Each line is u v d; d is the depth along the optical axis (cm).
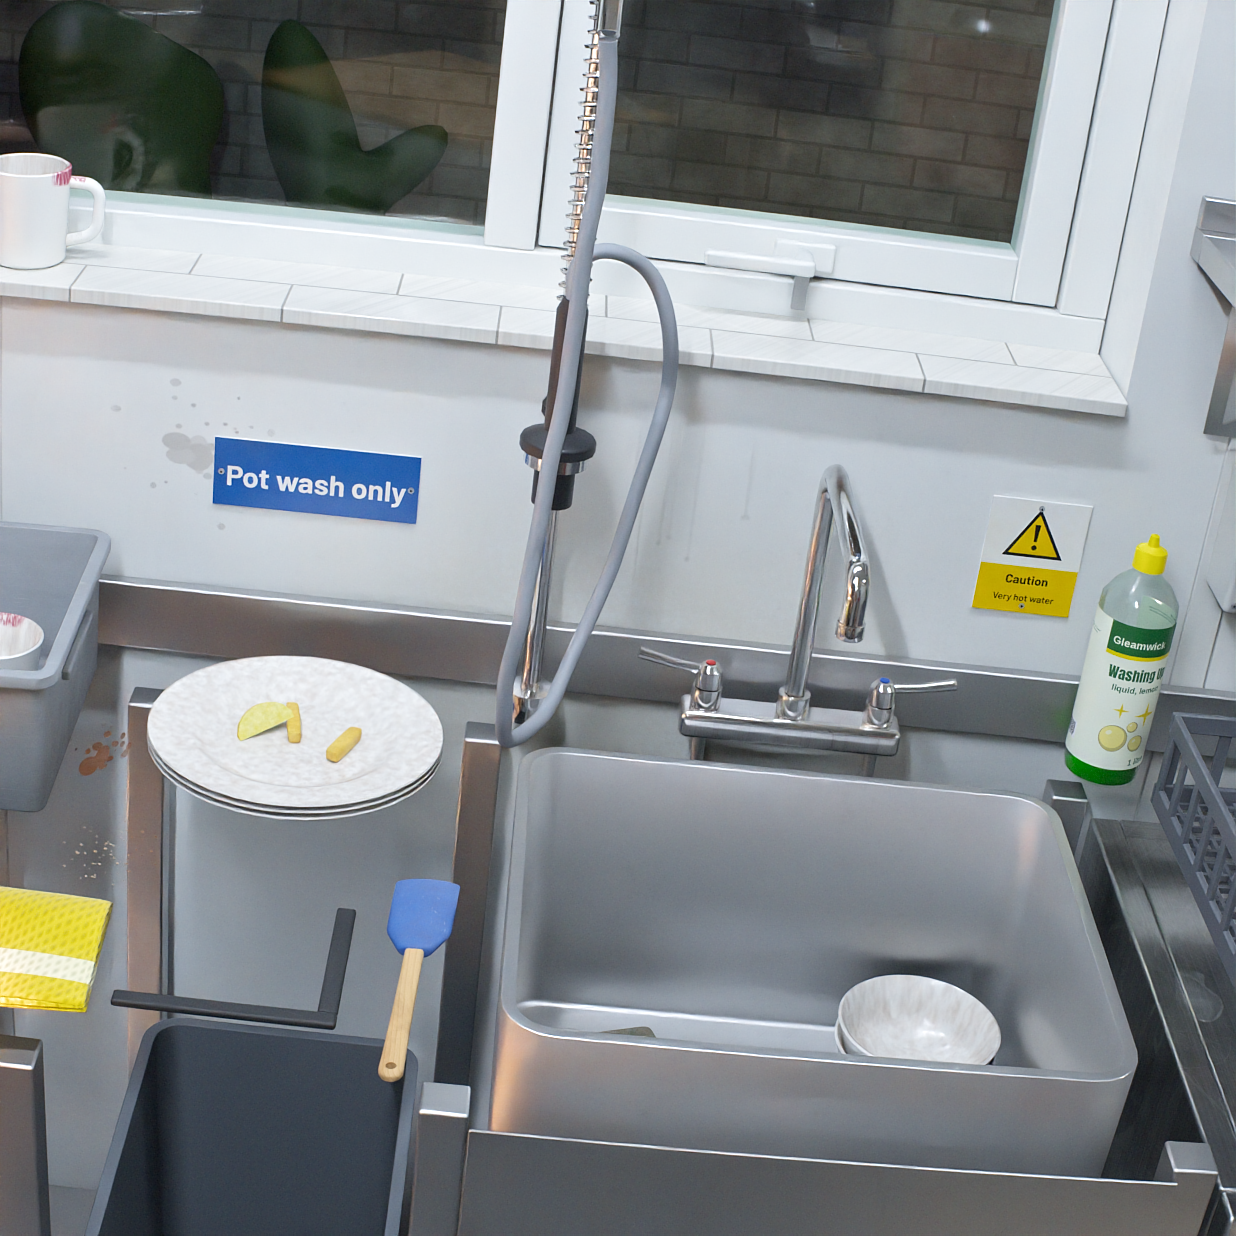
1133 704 206.0
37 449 204.9
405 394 202.8
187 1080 211.0
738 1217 163.2
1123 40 199.7
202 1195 217.1
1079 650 215.4
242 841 224.8
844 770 221.3
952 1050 210.7
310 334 200.0
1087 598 212.8
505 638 211.9
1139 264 202.5
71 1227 235.8
